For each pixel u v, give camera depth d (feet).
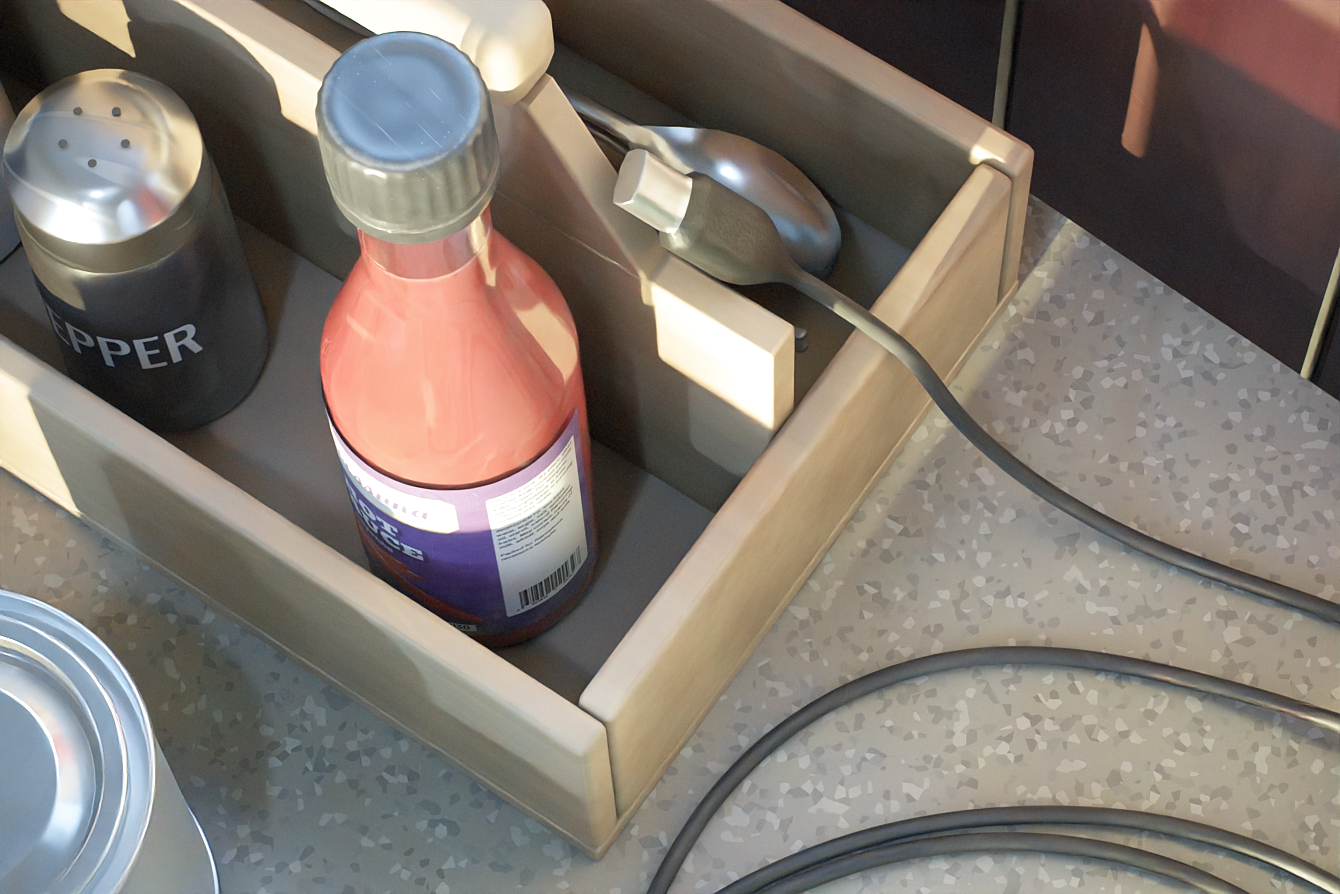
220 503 2.189
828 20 2.668
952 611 2.367
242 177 2.402
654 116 2.500
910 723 2.336
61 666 2.078
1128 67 2.422
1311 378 2.610
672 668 2.186
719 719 2.341
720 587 2.179
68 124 2.172
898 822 2.298
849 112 2.335
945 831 2.306
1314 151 2.343
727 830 2.310
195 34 2.239
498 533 2.157
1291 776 2.315
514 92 1.997
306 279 2.455
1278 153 2.376
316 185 2.327
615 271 2.136
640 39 2.436
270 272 2.458
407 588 2.260
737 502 2.181
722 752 2.332
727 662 2.306
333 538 2.378
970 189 2.263
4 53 2.493
